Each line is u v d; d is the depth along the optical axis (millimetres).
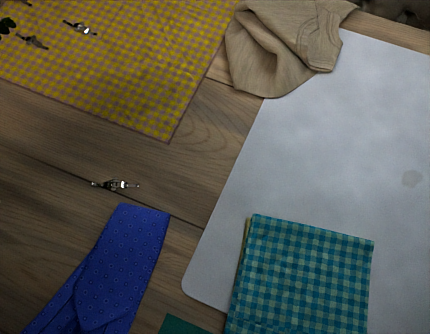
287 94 674
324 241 561
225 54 713
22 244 579
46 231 587
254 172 618
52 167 627
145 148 640
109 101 674
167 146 641
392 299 543
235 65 681
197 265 561
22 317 540
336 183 610
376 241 574
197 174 621
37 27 737
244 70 682
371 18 744
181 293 551
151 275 560
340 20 715
